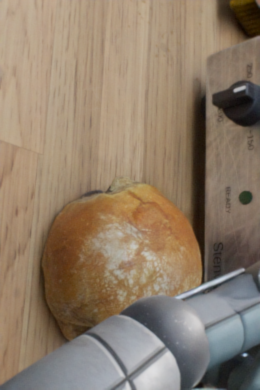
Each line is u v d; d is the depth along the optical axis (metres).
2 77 0.325
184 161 0.437
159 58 0.435
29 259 0.318
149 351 0.138
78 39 0.374
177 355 0.143
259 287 0.165
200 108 0.464
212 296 0.163
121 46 0.405
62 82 0.358
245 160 0.396
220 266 0.390
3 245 0.308
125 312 0.153
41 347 0.315
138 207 0.321
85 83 0.373
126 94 0.400
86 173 0.360
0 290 0.302
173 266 0.308
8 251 0.309
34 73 0.343
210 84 0.434
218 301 0.161
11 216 0.314
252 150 0.395
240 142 0.403
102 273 0.294
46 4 0.359
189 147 0.444
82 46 0.376
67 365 0.130
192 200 0.436
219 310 0.159
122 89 0.398
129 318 0.147
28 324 0.311
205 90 0.473
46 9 0.358
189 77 0.459
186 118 0.447
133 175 0.392
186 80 0.456
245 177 0.393
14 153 0.323
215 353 0.153
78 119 0.363
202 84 0.471
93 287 0.296
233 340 0.156
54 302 0.310
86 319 0.305
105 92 0.385
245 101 0.387
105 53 0.391
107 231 0.302
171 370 0.139
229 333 0.155
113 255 0.296
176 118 0.438
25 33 0.343
